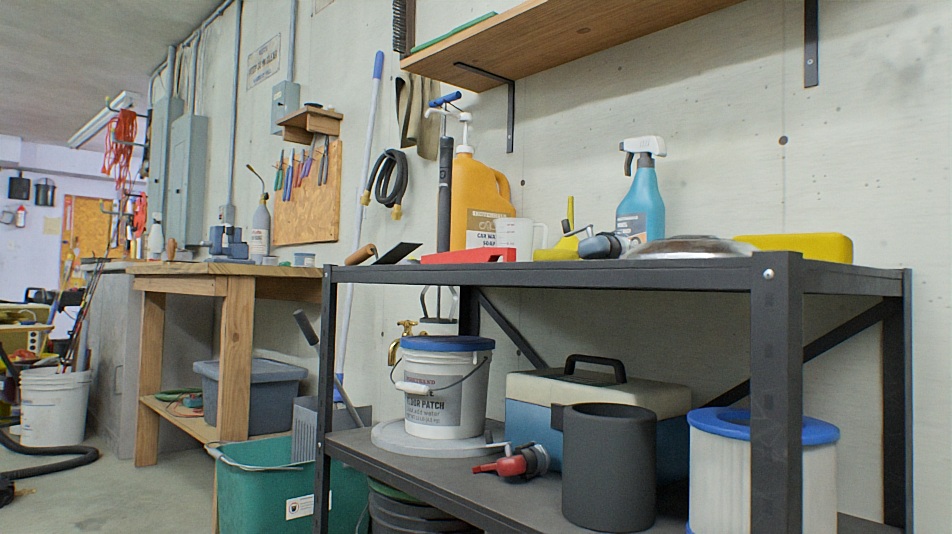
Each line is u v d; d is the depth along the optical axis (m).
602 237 0.918
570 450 0.840
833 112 0.948
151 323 2.751
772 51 1.025
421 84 1.744
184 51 3.772
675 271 0.672
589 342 1.285
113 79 4.524
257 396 2.054
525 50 1.310
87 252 7.306
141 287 2.626
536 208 1.424
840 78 0.943
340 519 1.713
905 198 0.870
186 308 3.012
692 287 0.656
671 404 1.014
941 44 0.847
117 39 3.769
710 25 1.113
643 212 1.079
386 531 1.185
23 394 2.957
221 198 3.139
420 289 1.760
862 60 0.921
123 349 2.882
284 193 2.421
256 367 2.221
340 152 2.163
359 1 2.130
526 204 1.450
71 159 6.942
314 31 2.396
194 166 3.324
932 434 0.831
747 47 1.058
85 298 3.212
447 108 1.708
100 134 6.254
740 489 0.729
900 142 0.878
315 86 2.362
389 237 1.901
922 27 0.865
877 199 0.896
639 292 1.198
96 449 2.836
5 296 6.793
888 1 0.899
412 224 1.809
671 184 1.157
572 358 1.144
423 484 1.001
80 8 3.351
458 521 1.145
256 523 1.559
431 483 0.986
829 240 0.815
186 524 2.084
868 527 0.846
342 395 1.722
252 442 1.834
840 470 0.914
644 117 1.211
